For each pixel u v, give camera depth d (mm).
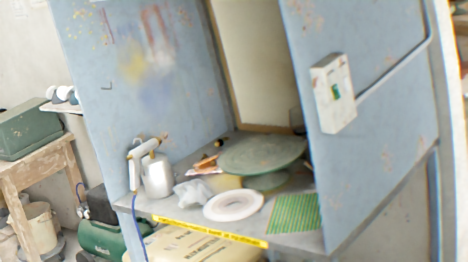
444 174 2058
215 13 2542
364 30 1666
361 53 1664
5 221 4554
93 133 2395
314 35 1539
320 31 1552
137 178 2331
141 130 2505
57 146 3992
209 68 2655
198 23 2601
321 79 1513
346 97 1562
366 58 1680
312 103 1556
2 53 4352
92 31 2348
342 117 1559
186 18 2566
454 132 1972
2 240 4396
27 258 4051
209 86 2664
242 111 2664
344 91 1555
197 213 2169
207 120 2677
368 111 1705
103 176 2440
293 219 1905
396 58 1779
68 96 3624
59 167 4051
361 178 1716
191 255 3048
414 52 1799
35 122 3935
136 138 2321
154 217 2284
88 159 4063
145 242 3341
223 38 2572
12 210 3926
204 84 2649
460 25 3618
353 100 1581
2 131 3833
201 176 2422
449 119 1955
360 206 1729
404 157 1854
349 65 1634
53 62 3915
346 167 1667
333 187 1642
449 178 2042
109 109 2420
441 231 2111
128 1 2415
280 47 2360
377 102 1730
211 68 2661
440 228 2102
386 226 2400
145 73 2487
